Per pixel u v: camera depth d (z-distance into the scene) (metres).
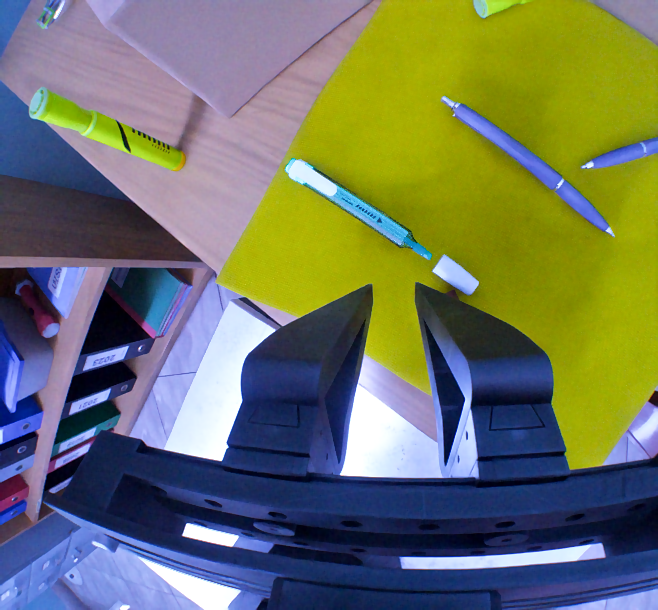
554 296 0.178
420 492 0.056
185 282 0.979
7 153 0.542
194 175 0.231
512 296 0.184
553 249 0.176
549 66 0.165
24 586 0.774
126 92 0.245
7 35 0.390
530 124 0.173
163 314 0.960
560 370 0.179
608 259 0.167
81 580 1.523
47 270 0.637
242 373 0.077
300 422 0.071
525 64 0.169
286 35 0.178
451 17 0.177
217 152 0.226
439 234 0.193
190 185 0.233
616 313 0.168
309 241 0.212
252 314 0.322
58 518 0.957
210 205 0.229
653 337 0.161
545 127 0.171
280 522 0.066
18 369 0.558
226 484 0.062
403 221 0.197
